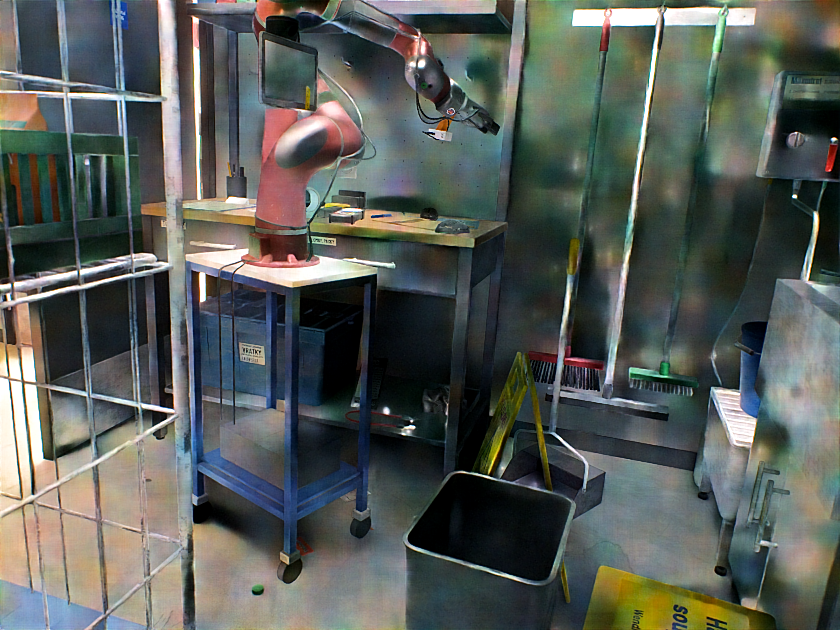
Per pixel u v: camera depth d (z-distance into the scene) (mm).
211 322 2347
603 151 2299
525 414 2613
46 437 2205
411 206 2499
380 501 2108
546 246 2436
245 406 2316
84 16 2117
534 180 2396
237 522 1944
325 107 1739
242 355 2355
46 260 823
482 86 2315
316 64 1690
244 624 1534
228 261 1670
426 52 1792
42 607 1293
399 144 2458
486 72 2300
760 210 2185
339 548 1847
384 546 1869
